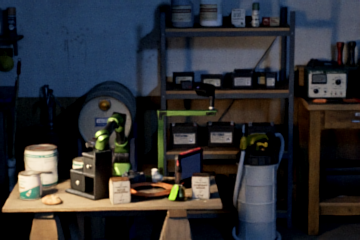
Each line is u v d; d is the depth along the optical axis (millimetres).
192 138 6488
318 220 6342
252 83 6419
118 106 6124
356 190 6511
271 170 5983
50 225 4401
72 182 4604
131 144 6220
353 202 6345
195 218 6486
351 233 6396
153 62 6773
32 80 6784
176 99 6812
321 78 6338
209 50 6764
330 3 6718
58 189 4684
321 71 6330
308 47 6769
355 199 6420
